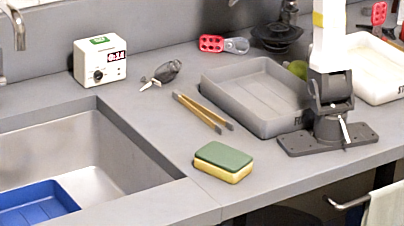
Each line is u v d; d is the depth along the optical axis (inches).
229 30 93.73
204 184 70.85
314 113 78.16
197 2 90.12
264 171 72.70
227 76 83.95
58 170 83.18
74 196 81.08
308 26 95.86
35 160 81.38
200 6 90.52
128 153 79.29
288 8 93.61
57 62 84.53
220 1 91.57
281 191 71.31
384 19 91.32
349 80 74.45
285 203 110.70
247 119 77.38
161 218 66.97
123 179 81.28
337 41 73.36
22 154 80.38
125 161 80.13
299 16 97.88
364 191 117.89
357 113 81.02
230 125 77.49
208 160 71.47
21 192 78.72
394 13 99.78
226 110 79.72
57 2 82.54
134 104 80.70
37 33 82.14
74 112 81.47
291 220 97.71
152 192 69.66
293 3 93.35
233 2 82.09
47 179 79.69
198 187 70.48
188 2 89.55
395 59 88.24
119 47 82.61
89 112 82.32
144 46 88.98
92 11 84.23
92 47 81.55
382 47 89.36
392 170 113.84
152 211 67.64
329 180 73.82
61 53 84.36
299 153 74.56
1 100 80.31
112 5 85.11
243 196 69.72
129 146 78.83
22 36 69.24
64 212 78.83
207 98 81.95
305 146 75.27
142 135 76.50
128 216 66.99
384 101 82.38
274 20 96.38
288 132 77.48
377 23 91.02
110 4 84.94
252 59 84.70
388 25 97.04
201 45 89.63
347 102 75.70
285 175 72.34
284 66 87.33
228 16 92.90
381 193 74.75
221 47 89.43
